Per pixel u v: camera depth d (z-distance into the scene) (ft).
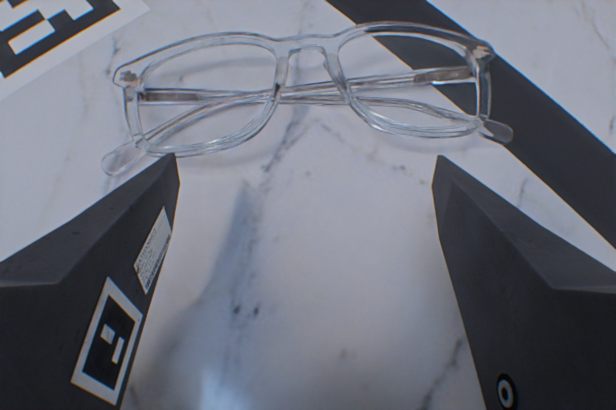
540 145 0.587
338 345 0.476
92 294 0.280
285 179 0.551
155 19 0.649
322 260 0.513
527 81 0.630
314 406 0.450
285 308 0.489
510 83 0.627
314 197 0.543
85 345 0.273
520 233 0.294
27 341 0.219
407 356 0.473
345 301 0.495
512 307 0.286
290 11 0.664
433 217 0.539
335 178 0.554
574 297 0.225
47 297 0.234
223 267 0.505
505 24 0.676
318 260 0.513
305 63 0.624
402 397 0.456
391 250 0.521
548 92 0.625
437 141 0.582
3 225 0.512
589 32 0.683
